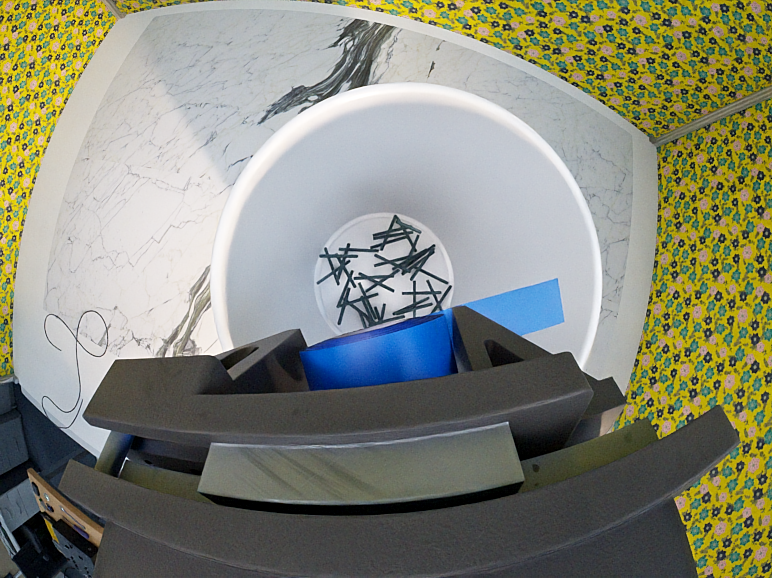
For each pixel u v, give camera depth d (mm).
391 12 571
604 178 615
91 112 515
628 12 311
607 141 618
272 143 200
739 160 333
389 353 68
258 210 241
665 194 604
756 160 279
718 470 264
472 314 87
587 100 616
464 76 589
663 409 480
